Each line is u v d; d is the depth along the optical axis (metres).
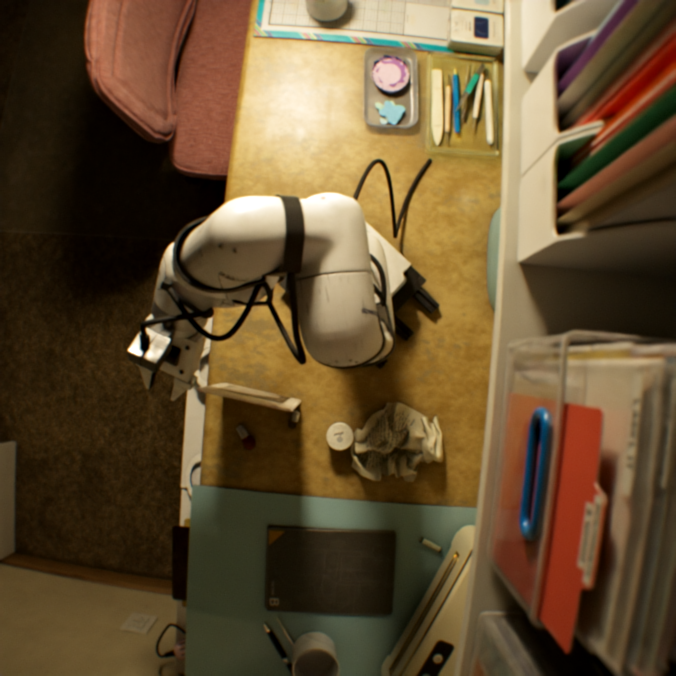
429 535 1.122
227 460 1.133
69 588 1.662
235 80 1.466
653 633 0.299
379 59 1.155
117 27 1.118
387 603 1.108
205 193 1.877
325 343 0.643
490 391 0.556
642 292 0.548
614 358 0.364
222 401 1.137
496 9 1.117
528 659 0.444
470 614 0.537
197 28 1.474
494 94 1.159
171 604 1.672
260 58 1.161
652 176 0.326
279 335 1.141
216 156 1.463
